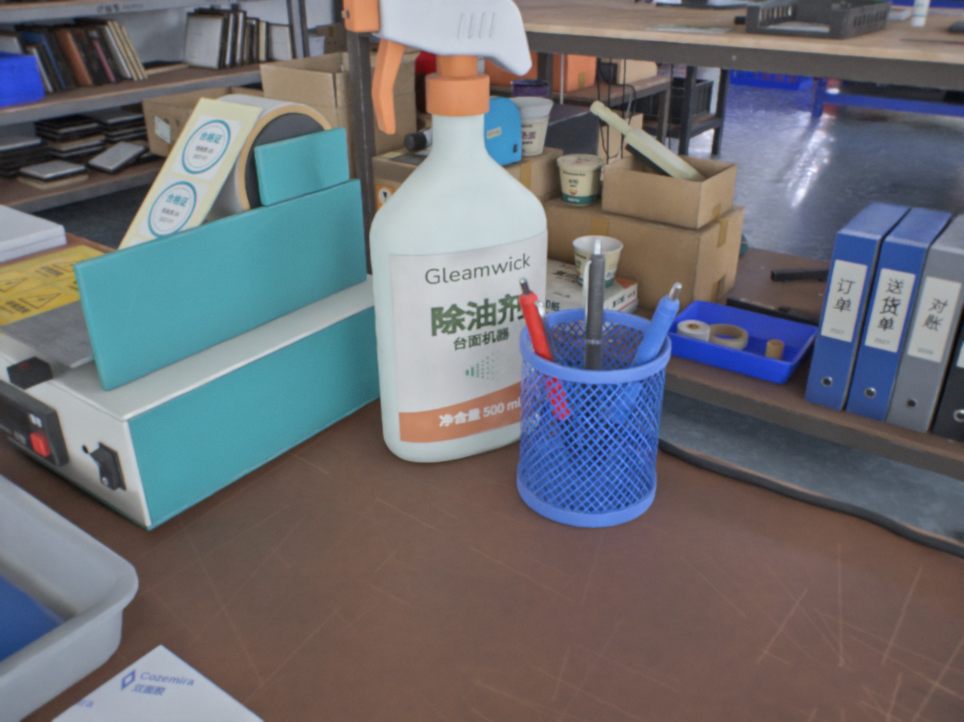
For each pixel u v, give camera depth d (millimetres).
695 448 1913
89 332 435
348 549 455
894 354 1602
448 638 398
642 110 4157
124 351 450
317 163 524
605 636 399
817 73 1461
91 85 3359
